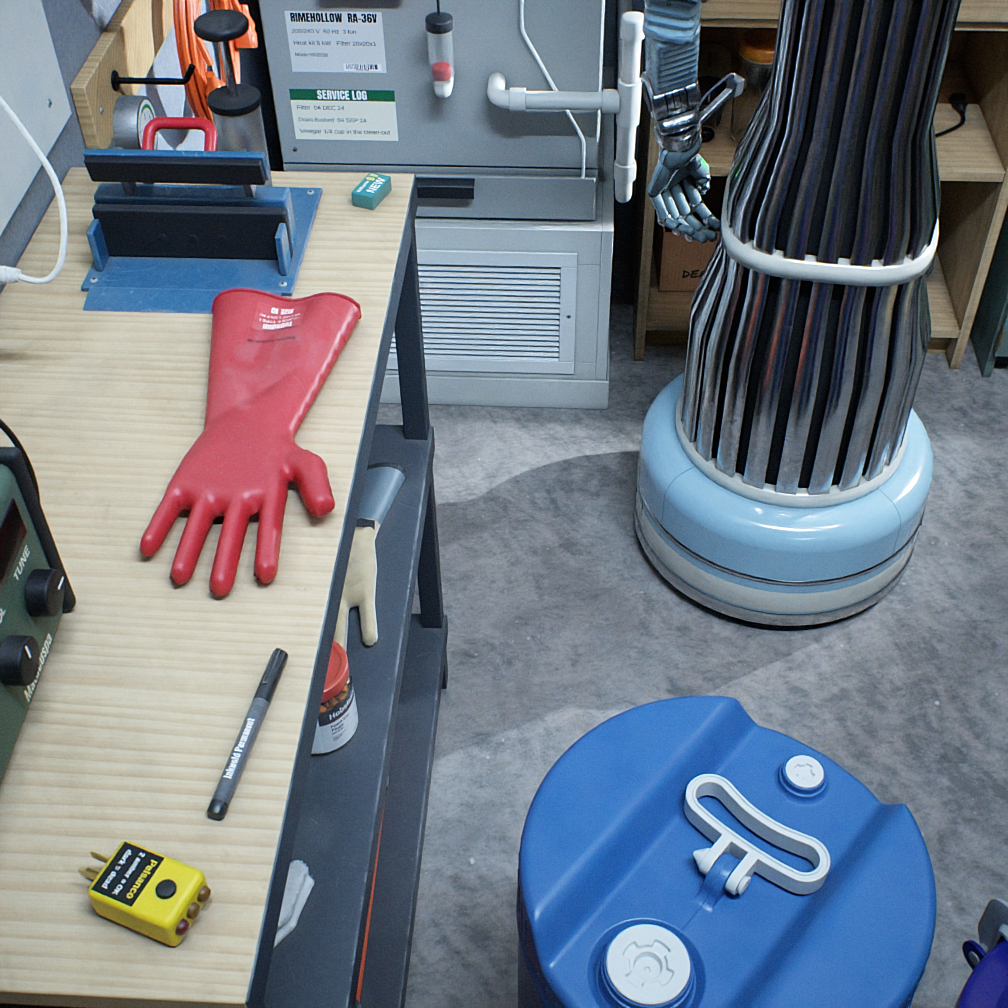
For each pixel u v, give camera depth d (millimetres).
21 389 1198
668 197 1983
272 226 1297
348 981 1182
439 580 1897
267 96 2377
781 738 1247
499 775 1950
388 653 1445
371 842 1282
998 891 1808
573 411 2525
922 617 2153
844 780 1213
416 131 2166
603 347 2427
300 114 2156
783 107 1653
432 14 1965
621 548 2270
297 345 1189
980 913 1786
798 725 2006
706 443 2020
